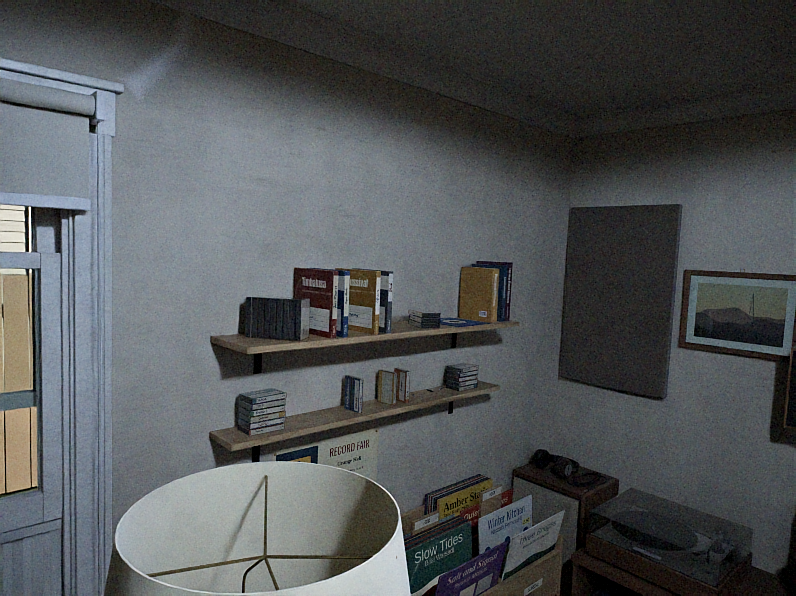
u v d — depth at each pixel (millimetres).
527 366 2526
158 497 651
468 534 1869
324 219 1704
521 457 2558
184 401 1456
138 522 623
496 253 2298
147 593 473
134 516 611
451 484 2171
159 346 1400
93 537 1318
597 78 1974
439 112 2000
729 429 2170
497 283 2036
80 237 1244
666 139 2313
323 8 1490
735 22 1471
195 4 1374
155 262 1375
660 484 2368
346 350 1808
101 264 1219
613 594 2101
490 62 1855
